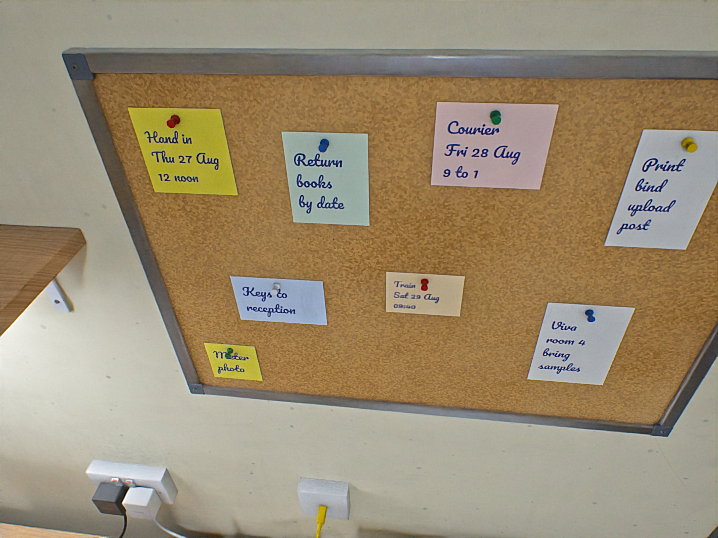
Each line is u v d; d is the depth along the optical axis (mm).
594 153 444
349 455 829
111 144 498
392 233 526
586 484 792
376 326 615
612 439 713
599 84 408
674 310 541
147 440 883
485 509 881
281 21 421
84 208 574
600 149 442
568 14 390
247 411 787
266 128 470
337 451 826
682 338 564
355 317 610
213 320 647
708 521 813
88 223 588
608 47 401
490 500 860
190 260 587
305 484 882
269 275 586
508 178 469
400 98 436
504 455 771
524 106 426
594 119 426
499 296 560
